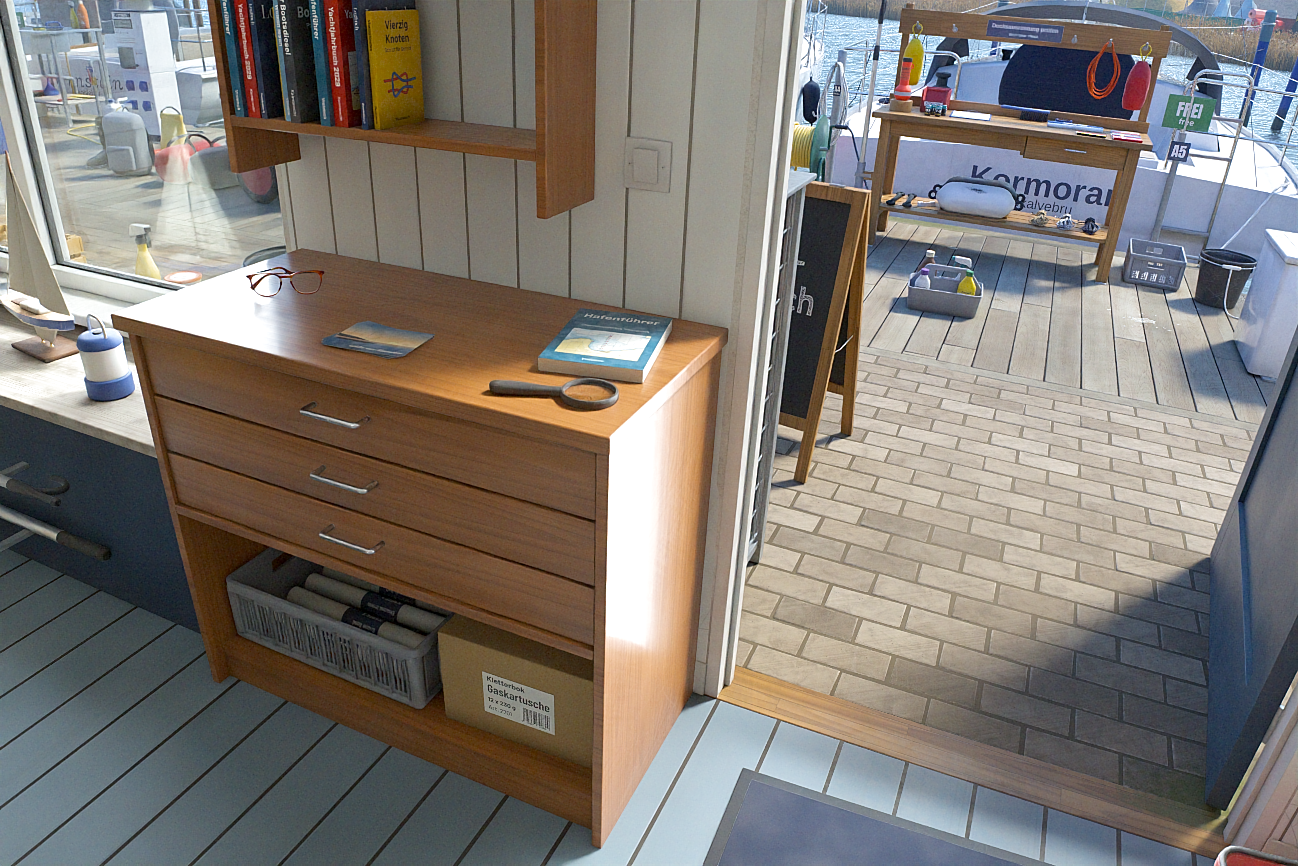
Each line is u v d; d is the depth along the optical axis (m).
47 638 2.018
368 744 1.800
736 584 1.875
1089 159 4.746
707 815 1.687
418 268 1.812
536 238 1.671
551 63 1.349
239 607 1.876
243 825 1.608
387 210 1.783
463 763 1.720
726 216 1.503
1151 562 2.506
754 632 2.172
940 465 2.969
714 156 1.469
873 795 1.744
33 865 1.498
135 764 1.716
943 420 3.280
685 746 1.840
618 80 1.481
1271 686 1.575
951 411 3.355
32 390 1.980
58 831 1.564
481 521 1.391
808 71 11.150
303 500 1.550
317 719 1.853
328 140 1.772
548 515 1.329
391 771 1.743
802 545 2.517
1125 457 3.082
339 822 1.629
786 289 2.074
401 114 1.557
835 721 1.918
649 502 1.426
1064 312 4.463
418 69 1.570
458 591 1.481
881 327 4.128
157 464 1.852
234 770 1.720
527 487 1.323
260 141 1.705
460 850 1.592
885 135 5.111
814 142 5.205
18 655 1.961
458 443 1.343
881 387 3.521
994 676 2.063
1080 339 4.125
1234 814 1.643
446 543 1.445
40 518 2.164
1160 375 3.774
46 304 2.085
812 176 1.964
